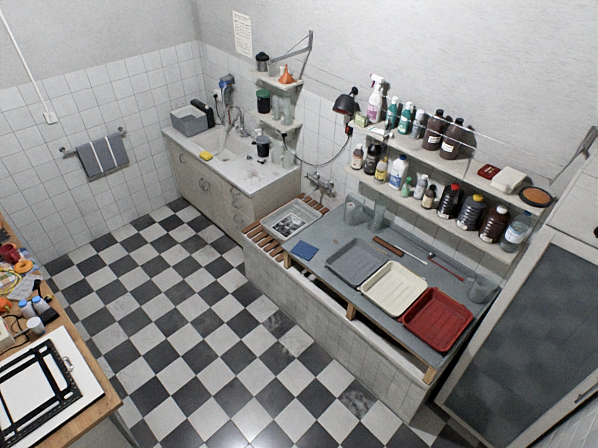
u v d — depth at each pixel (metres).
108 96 3.139
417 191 2.307
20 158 2.920
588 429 1.566
